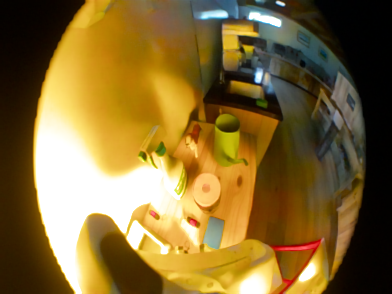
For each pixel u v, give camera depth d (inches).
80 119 4.44
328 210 22.43
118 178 9.95
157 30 9.31
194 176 17.83
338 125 18.24
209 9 18.39
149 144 8.19
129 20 5.10
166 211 15.20
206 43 23.06
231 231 12.35
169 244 11.47
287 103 81.46
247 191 14.90
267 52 106.12
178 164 13.44
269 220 37.31
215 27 25.83
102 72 5.36
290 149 53.79
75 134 4.14
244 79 35.06
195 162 19.29
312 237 22.10
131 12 4.61
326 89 59.29
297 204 35.83
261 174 50.24
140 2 4.57
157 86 13.25
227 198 14.97
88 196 5.84
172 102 17.52
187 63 18.54
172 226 13.85
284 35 75.42
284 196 40.69
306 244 9.92
